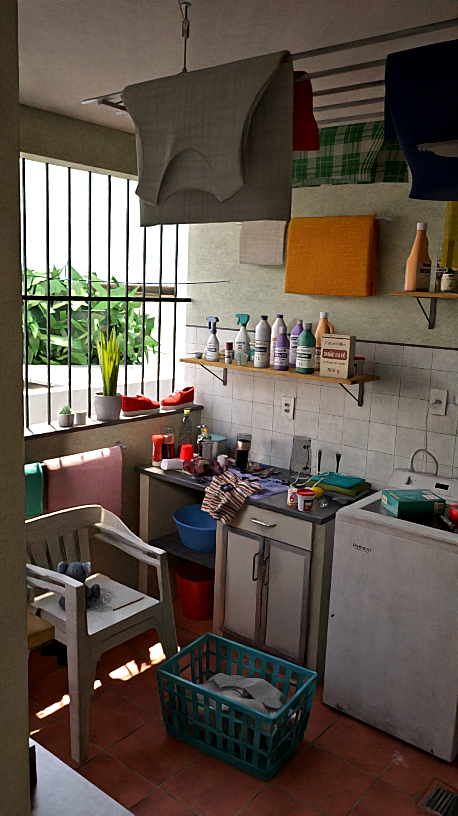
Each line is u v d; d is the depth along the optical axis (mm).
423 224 2972
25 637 582
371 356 3408
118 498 3587
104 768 2608
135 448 3781
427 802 2498
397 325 3301
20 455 551
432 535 2586
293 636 3209
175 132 1483
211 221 1511
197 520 3996
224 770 2622
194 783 2547
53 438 3328
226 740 2790
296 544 3130
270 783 2563
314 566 3104
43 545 3051
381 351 3371
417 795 2528
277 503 3195
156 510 3826
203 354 4115
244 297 3869
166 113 1499
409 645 2722
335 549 2892
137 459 3805
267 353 3516
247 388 3931
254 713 2510
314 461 3697
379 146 1802
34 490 3153
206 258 4013
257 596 3315
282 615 3237
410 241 3211
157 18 1936
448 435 3203
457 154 1213
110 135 3335
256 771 2576
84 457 3381
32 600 686
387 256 3293
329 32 1990
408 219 3205
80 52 2248
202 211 1525
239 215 1460
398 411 3350
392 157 1825
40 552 3016
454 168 1218
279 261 3565
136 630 2850
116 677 3212
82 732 2630
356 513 2795
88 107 2953
